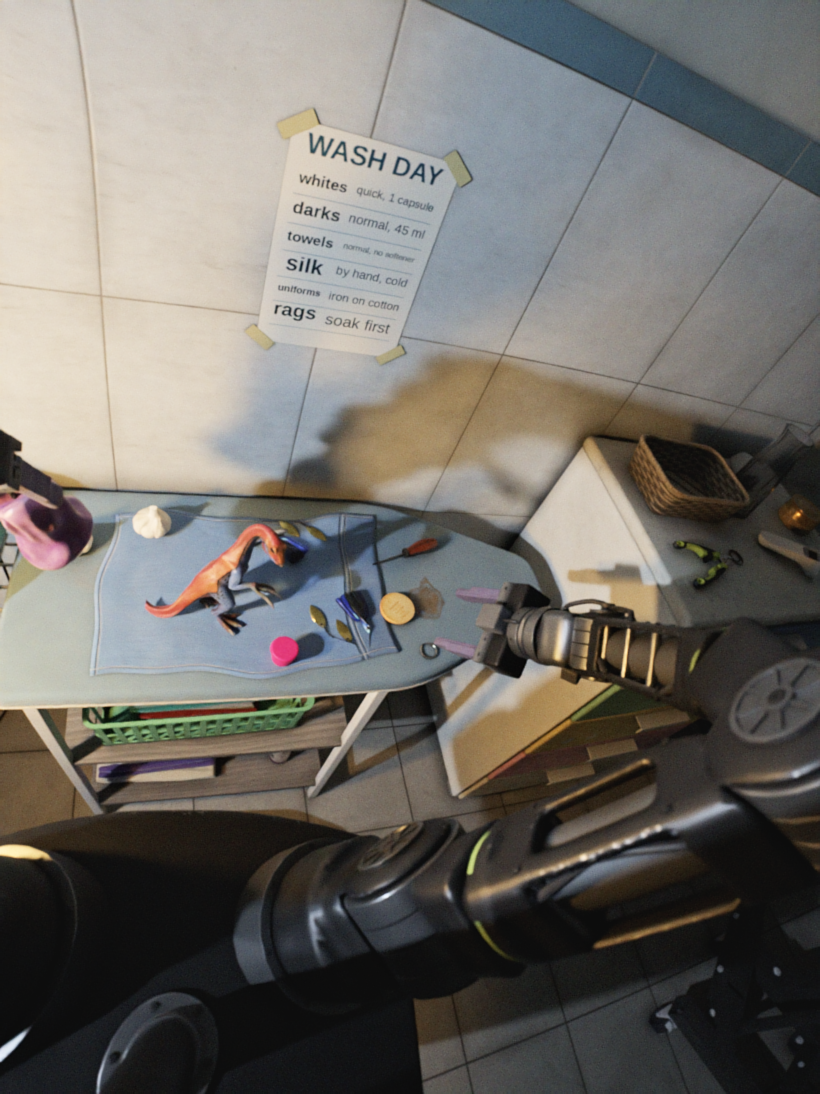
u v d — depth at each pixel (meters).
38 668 0.691
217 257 0.664
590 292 0.832
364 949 0.396
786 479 1.441
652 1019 1.370
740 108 0.641
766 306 0.921
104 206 0.580
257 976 0.444
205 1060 0.409
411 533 1.079
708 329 0.940
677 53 0.585
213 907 0.485
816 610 0.986
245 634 0.831
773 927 1.656
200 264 0.665
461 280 0.772
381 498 1.122
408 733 1.709
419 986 0.356
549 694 1.188
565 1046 1.277
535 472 1.165
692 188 0.718
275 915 0.449
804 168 0.722
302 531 0.990
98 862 0.475
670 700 0.390
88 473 0.889
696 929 1.576
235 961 0.463
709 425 1.164
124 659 0.740
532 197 0.690
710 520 1.031
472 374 0.918
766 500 1.189
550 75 0.574
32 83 0.482
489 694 1.425
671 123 0.641
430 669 0.905
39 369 0.718
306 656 0.842
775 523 1.138
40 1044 0.386
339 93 0.548
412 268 0.739
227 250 0.660
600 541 1.054
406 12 0.503
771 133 0.674
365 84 0.546
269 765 1.376
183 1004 0.427
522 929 0.307
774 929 1.653
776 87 0.636
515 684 1.314
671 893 1.628
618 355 0.950
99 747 0.974
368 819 1.502
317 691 0.830
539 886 0.304
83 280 0.640
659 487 0.957
